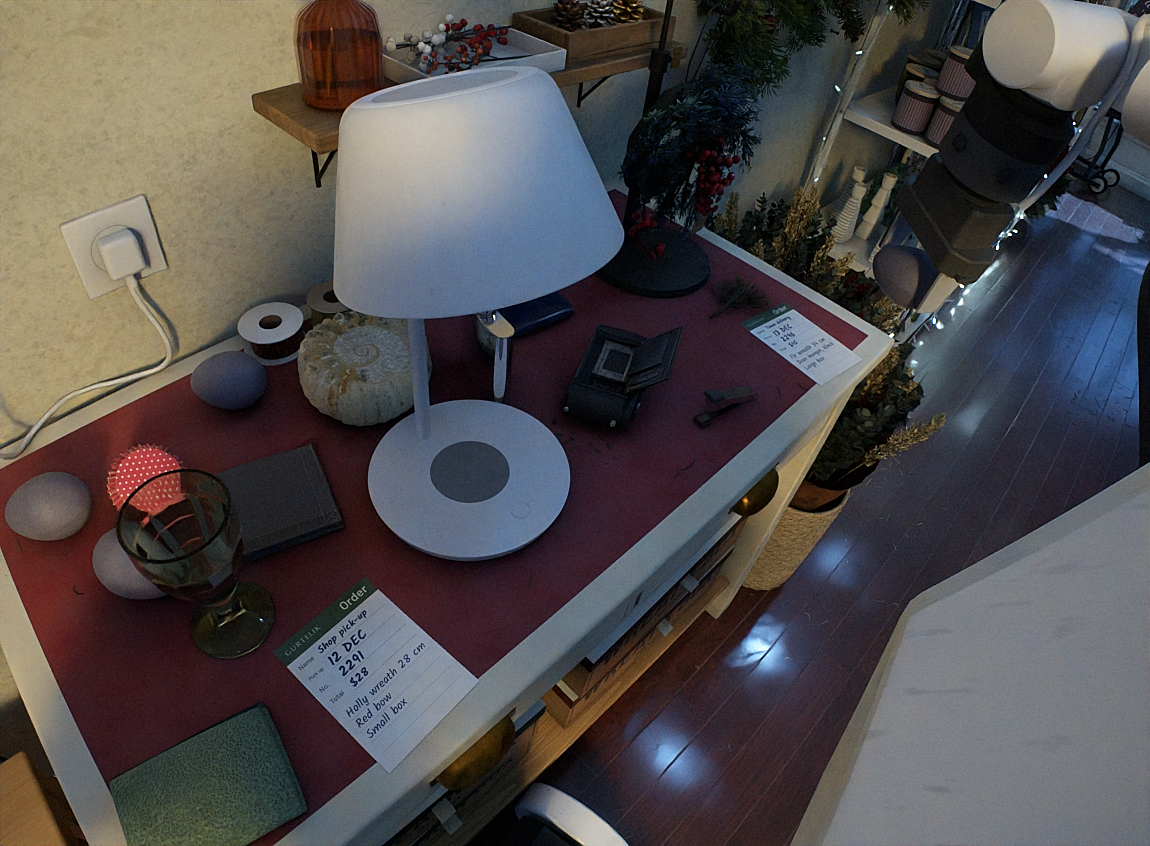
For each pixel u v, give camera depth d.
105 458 0.608
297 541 0.565
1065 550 0.076
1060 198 3.243
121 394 0.665
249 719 0.448
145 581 0.486
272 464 0.608
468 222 0.352
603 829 0.923
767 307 0.882
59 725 0.441
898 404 1.080
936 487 1.709
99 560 0.481
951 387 2.005
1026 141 0.458
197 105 0.582
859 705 0.120
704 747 1.206
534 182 0.359
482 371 0.686
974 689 0.070
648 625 1.022
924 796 0.063
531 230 0.362
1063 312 2.419
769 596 1.440
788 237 1.485
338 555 0.568
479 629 0.537
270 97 0.609
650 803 1.129
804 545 1.308
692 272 0.898
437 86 0.384
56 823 0.619
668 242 0.939
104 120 0.528
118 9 0.482
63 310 0.597
